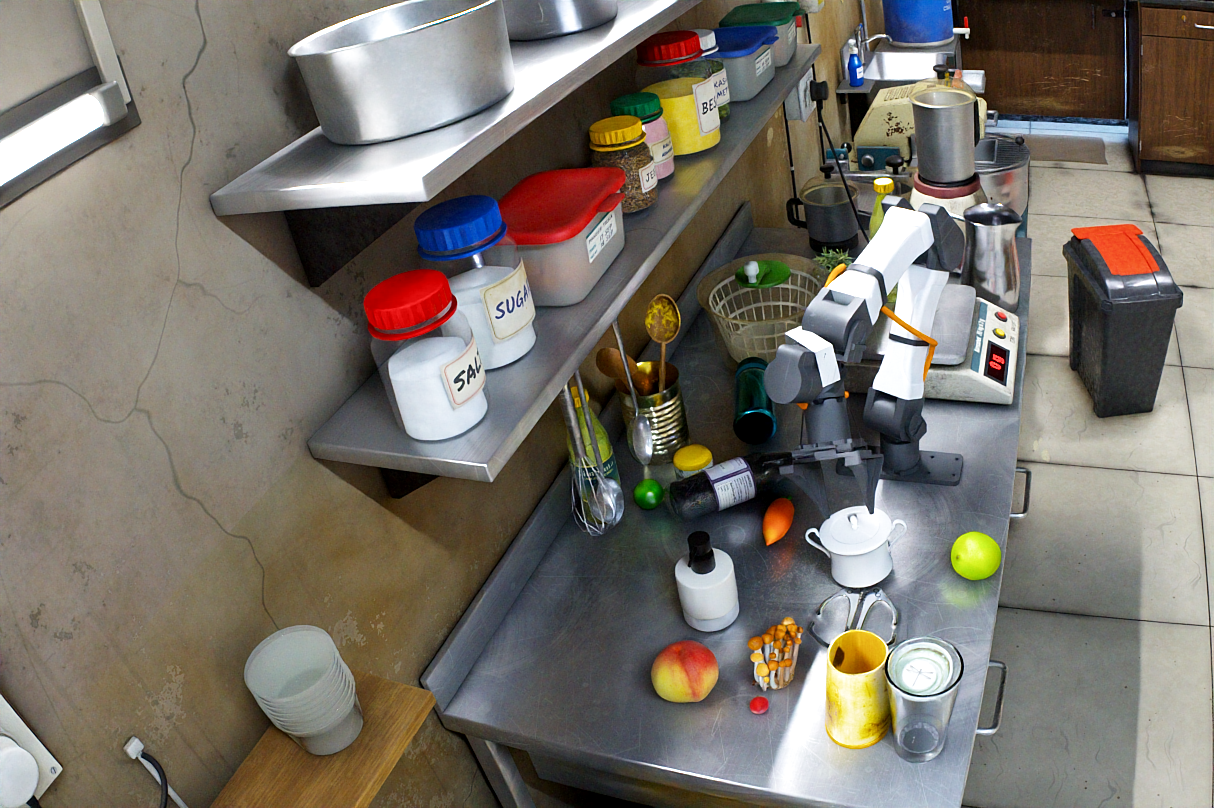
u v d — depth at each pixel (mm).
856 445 1216
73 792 719
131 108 737
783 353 1176
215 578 889
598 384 1647
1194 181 4050
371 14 943
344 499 1068
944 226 1277
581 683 1252
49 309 690
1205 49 3679
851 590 1286
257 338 923
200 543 869
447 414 931
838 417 1214
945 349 1571
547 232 1068
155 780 812
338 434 997
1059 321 3264
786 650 1161
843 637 1076
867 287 1212
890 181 1593
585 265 1125
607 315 1114
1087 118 4912
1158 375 2655
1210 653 1971
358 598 1101
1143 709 1905
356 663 1102
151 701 811
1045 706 1990
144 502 802
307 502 1011
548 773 1316
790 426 1634
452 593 1285
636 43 1067
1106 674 2014
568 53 1003
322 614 1042
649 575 1401
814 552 1374
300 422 992
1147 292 2500
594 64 977
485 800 1396
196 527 863
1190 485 2447
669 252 1890
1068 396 2901
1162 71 3841
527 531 1426
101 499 755
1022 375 1626
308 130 956
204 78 813
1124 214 3871
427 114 825
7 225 642
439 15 953
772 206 2524
